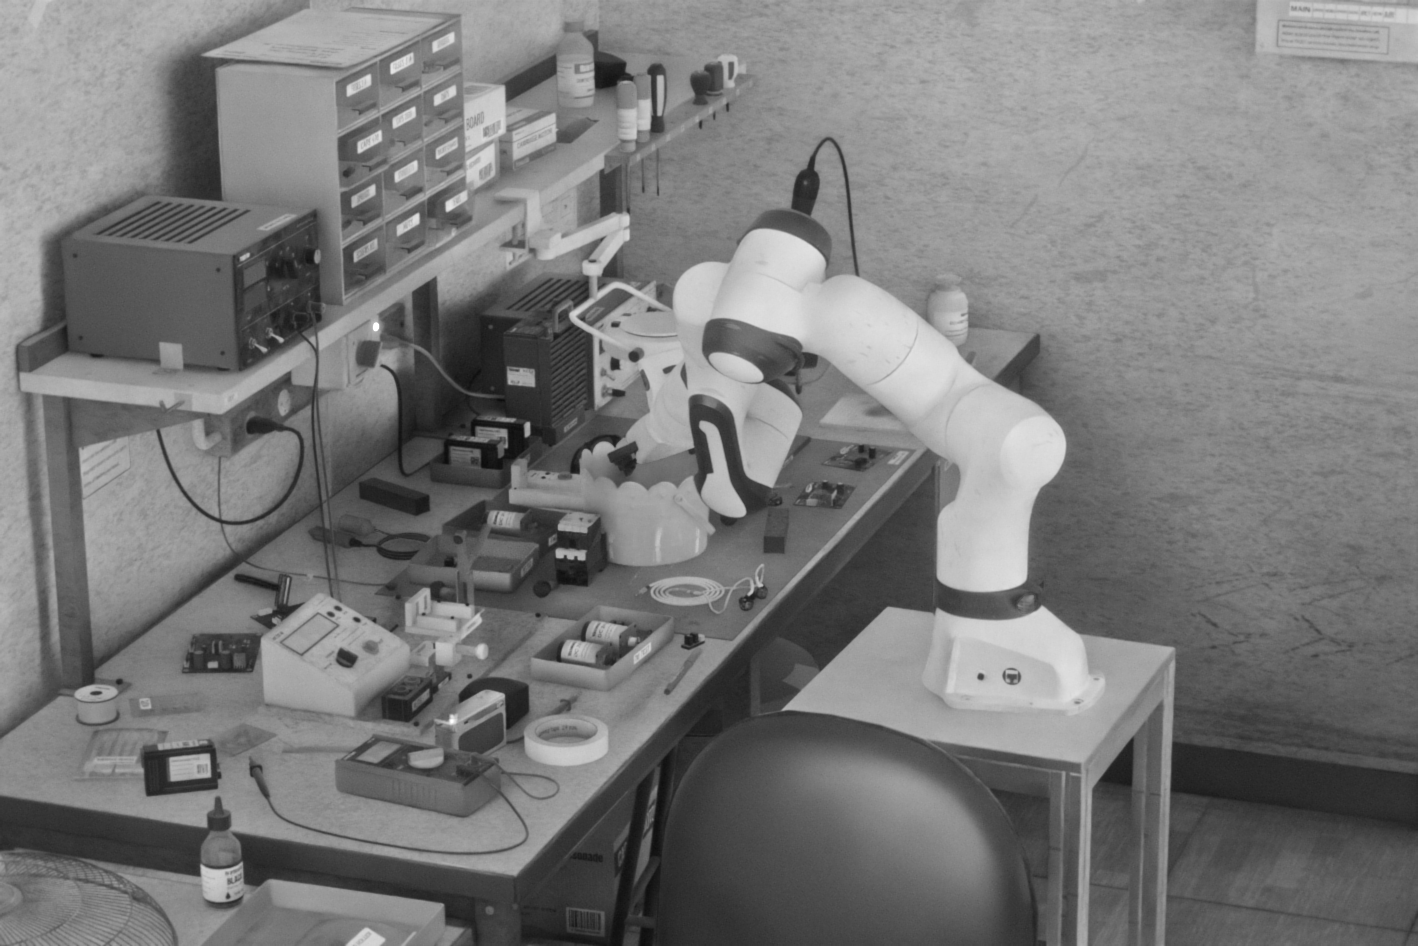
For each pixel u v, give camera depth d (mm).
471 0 5639
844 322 4281
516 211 5171
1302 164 5792
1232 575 6056
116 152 4653
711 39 6077
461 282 5721
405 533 5093
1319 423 5919
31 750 4435
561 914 5689
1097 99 5877
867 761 3965
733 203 6158
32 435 4533
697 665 4668
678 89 5828
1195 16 5777
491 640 4728
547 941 5707
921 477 5431
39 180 4482
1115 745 4476
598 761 4388
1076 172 5928
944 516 4487
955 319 5910
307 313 4597
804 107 6058
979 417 4398
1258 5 5649
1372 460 5908
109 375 4457
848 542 5122
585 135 5554
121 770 4355
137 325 4475
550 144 5447
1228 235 5872
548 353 5416
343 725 4496
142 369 4479
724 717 4894
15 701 4566
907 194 6043
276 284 4507
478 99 5196
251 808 4271
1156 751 4692
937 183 6018
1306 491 5964
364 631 4607
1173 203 5887
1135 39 5823
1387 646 6000
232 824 4229
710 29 6072
